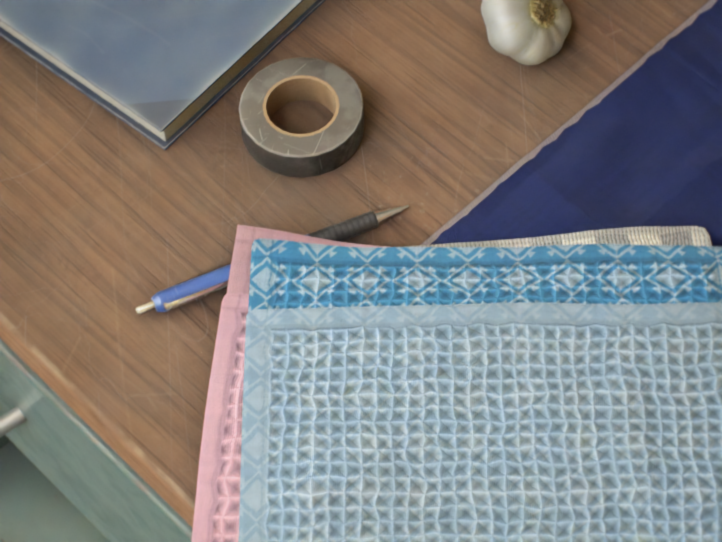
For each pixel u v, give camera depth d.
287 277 0.845
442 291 0.838
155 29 0.922
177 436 0.823
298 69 0.905
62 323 0.854
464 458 0.789
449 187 0.890
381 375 0.811
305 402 0.805
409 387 0.806
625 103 0.913
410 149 0.903
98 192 0.892
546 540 0.768
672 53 0.928
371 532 0.772
